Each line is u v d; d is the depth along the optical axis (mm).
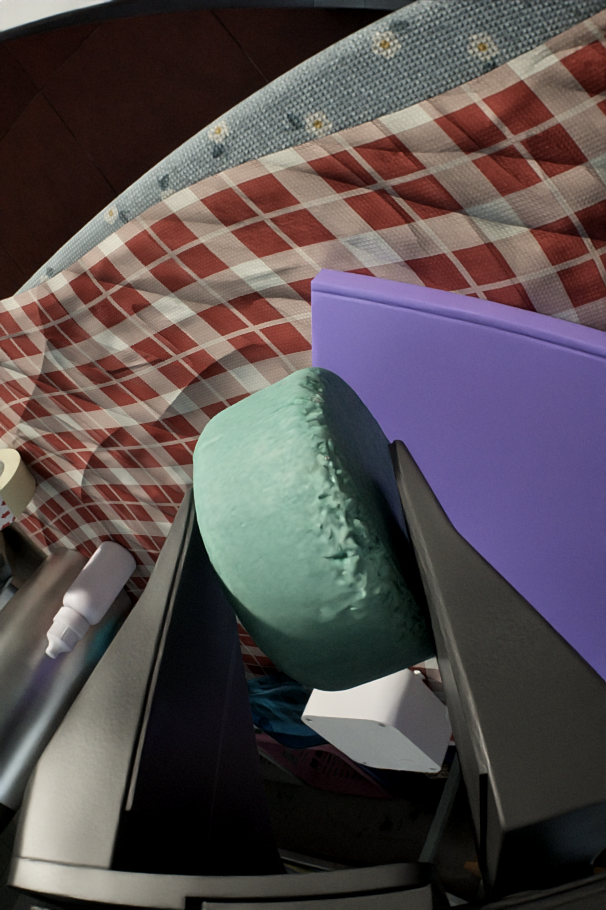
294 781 2219
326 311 164
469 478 185
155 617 95
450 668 75
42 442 291
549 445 163
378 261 158
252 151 148
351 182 143
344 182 144
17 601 330
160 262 185
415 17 106
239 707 114
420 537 93
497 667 70
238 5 486
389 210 145
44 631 316
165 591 99
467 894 1484
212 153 152
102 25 865
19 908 1691
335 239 158
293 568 101
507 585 80
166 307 198
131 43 885
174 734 85
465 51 107
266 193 155
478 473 182
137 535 315
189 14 812
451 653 75
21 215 1292
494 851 67
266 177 151
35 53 944
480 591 81
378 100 125
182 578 103
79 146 1098
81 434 271
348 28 758
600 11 85
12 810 268
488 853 79
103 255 191
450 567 86
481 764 61
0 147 1158
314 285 160
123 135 1048
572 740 58
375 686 288
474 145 123
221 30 824
